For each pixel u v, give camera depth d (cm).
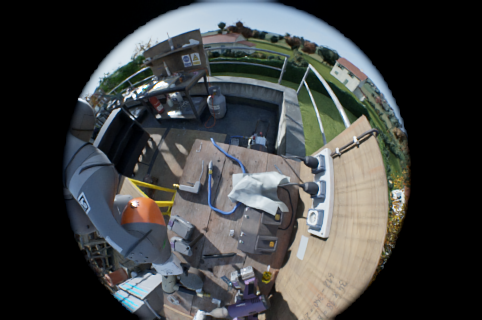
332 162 26.7
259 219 40.1
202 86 146.3
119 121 93.7
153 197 128.8
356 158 16.6
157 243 15.0
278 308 18.4
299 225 38.5
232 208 46.7
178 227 38.3
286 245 40.8
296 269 26.4
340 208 19.8
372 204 9.7
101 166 9.6
